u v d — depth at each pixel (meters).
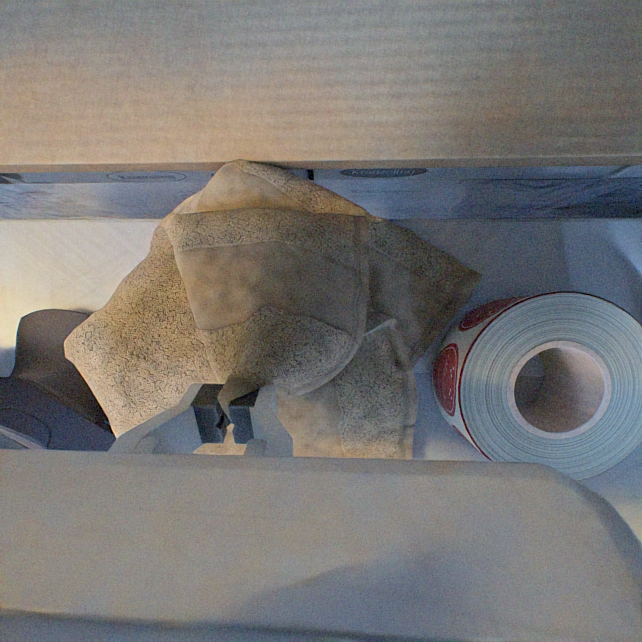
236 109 0.185
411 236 0.192
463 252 0.199
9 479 0.084
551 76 0.172
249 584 0.061
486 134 0.177
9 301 0.223
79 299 0.219
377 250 0.194
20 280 0.221
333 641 0.055
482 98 0.175
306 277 0.150
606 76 0.170
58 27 0.188
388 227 0.193
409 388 0.180
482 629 0.054
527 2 0.170
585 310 0.155
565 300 0.155
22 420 0.157
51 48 0.189
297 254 0.154
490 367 0.160
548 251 0.195
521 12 0.170
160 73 0.186
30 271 0.220
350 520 0.071
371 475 0.080
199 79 0.185
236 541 0.068
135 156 0.191
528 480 0.077
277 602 0.058
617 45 0.168
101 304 0.218
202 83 0.185
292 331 0.135
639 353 0.155
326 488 0.078
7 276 0.221
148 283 0.165
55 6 0.187
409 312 0.198
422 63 0.176
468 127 0.177
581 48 0.170
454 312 0.194
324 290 0.151
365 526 0.069
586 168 0.200
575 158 0.176
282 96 0.182
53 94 0.191
